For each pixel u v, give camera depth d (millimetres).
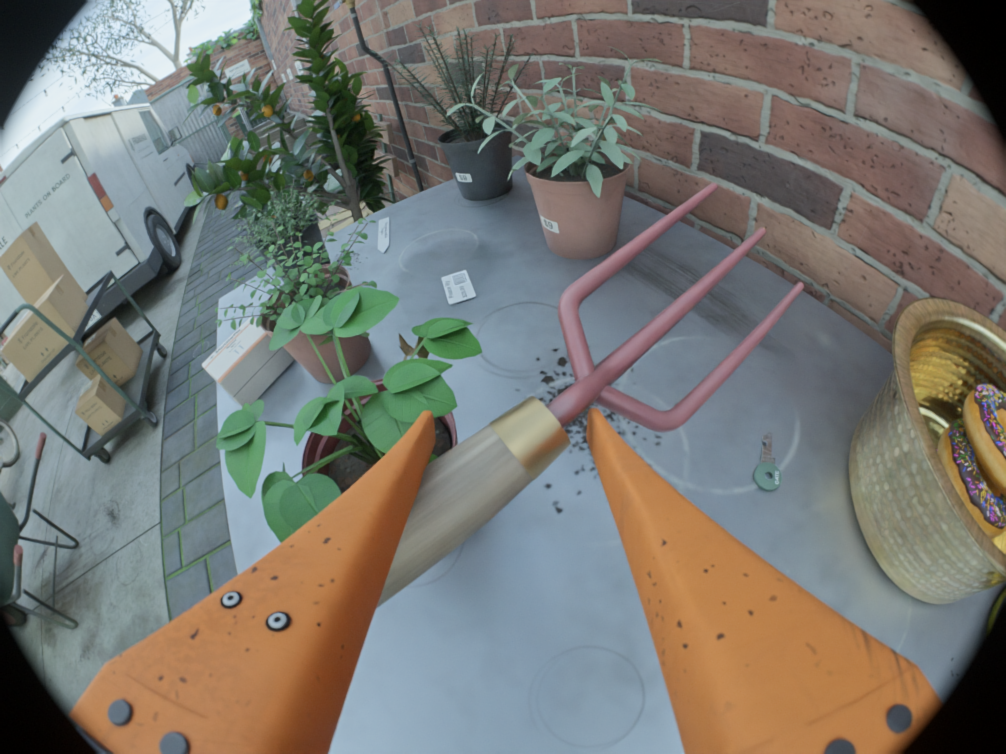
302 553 61
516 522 270
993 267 159
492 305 429
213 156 5254
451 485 108
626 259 150
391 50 988
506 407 338
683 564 57
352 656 53
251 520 299
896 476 165
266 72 4789
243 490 156
